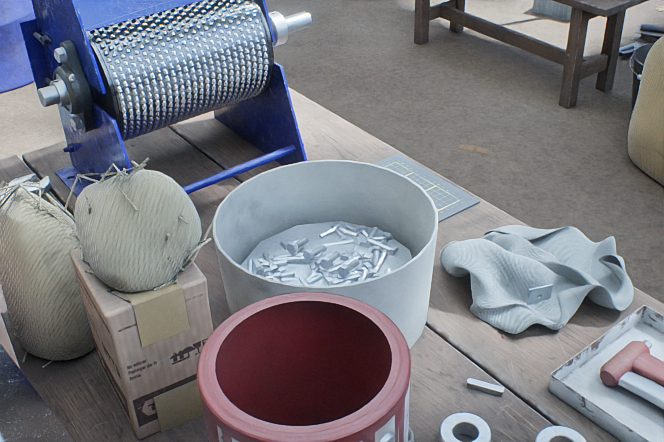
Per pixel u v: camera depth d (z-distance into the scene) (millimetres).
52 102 1063
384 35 3929
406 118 3212
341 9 4241
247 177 1243
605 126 3106
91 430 839
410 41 3857
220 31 1103
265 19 1147
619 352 871
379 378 734
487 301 955
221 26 1107
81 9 1013
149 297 746
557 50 3330
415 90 3418
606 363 858
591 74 3247
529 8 4166
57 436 681
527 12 4121
